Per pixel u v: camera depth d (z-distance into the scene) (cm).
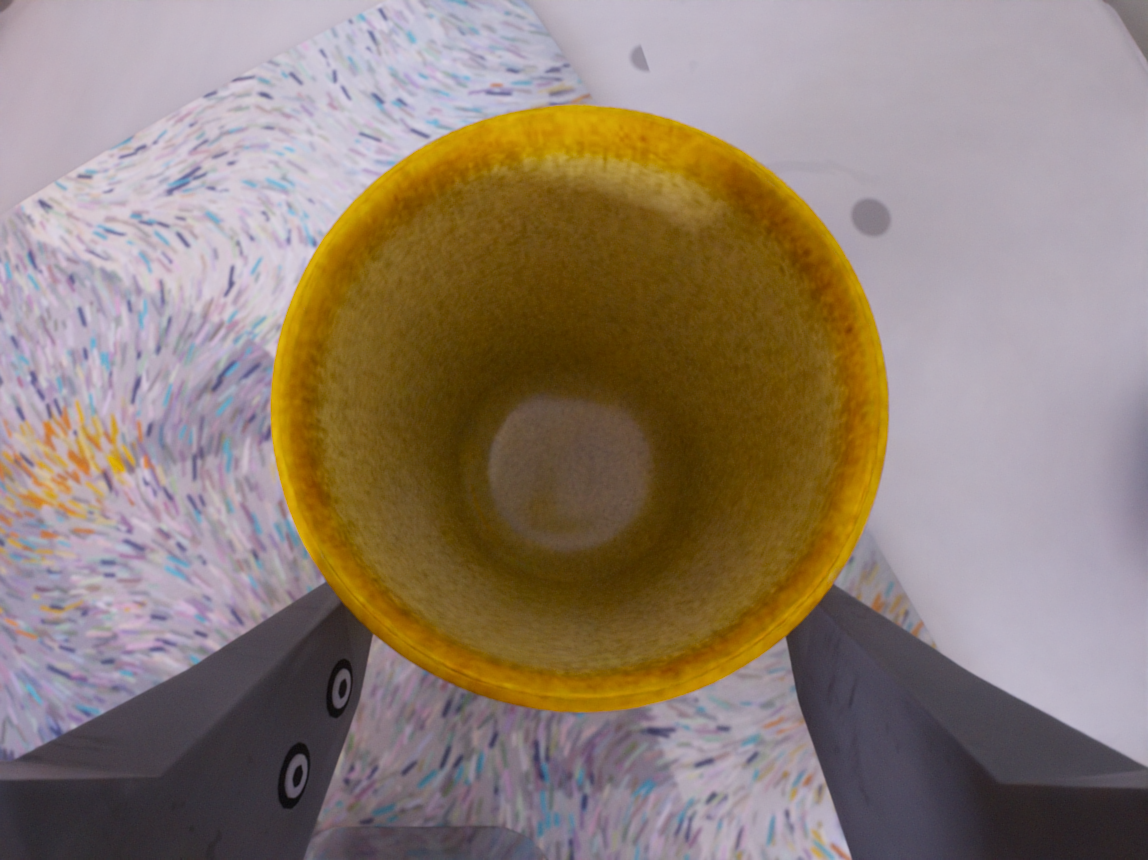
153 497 20.7
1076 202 22.4
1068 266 22.1
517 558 19.3
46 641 20.0
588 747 19.7
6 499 20.7
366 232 10.6
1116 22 23.9
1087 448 21.1
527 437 20.2
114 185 22.2
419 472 16.0
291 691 9.4
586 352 19.3
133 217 22.1
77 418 21.1
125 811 6.4
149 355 21.4
